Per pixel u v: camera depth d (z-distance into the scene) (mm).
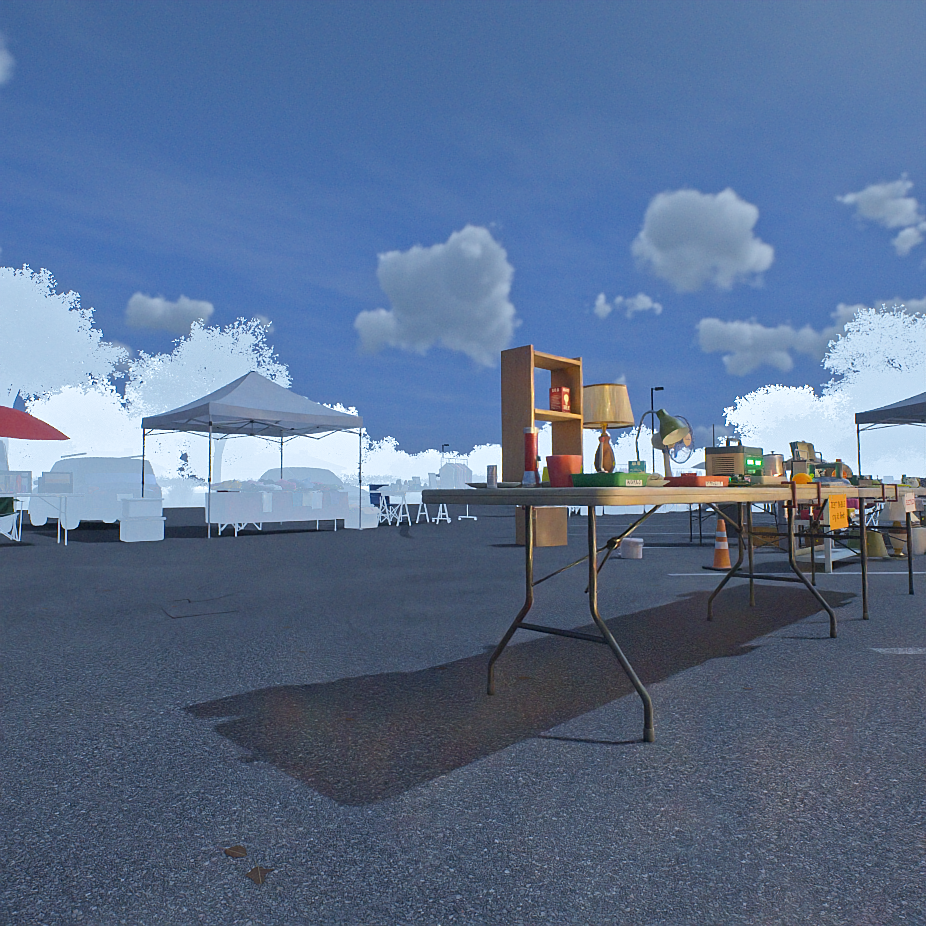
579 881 1201
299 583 5190
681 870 1234
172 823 1421
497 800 1519
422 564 6511
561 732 1946
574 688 2380
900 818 1425
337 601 4318
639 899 1147
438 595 4546
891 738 1884
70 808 1492
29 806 1502
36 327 30679
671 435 2816
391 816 1447
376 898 1155
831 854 1286
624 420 2628
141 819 1440
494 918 1099
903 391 44784
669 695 2292
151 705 2215
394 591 4742
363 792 1563
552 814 1452
